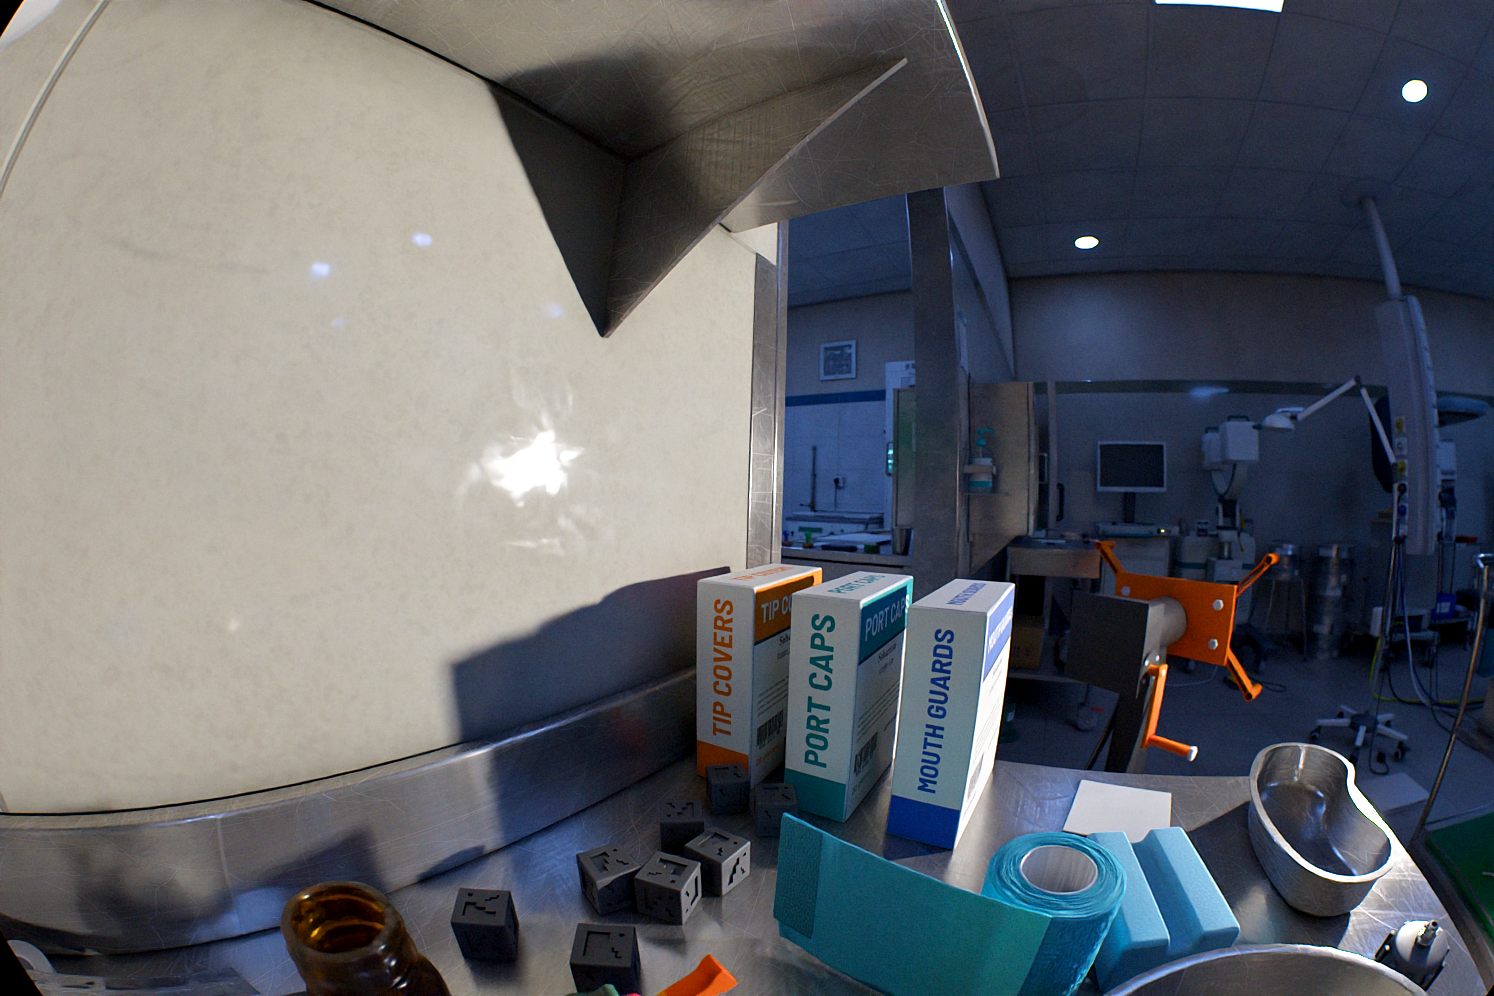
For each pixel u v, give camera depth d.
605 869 0.199
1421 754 0.723
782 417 0.518
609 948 0.146
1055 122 1.857
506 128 0.238
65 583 0.067
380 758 0.188
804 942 0.171
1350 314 2.174
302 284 0.159
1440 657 1.299
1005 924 0.117
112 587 0.087
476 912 0.150
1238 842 0.177
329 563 0.178
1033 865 0.146
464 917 0.144
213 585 0.130
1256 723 1.576
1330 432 2.347
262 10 0.093
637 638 0.351
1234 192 1.898
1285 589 2.532
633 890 0.201
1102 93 1.568
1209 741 1.558
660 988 0.145
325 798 0.148
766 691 0.339
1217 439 2.701
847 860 0.161
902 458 1.719
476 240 0.235
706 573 0.420
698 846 0.224
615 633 0.333
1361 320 2.114
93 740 0.064
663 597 0.375
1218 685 2.115
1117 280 3.291
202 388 0.125
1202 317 2.932
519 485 0.271
